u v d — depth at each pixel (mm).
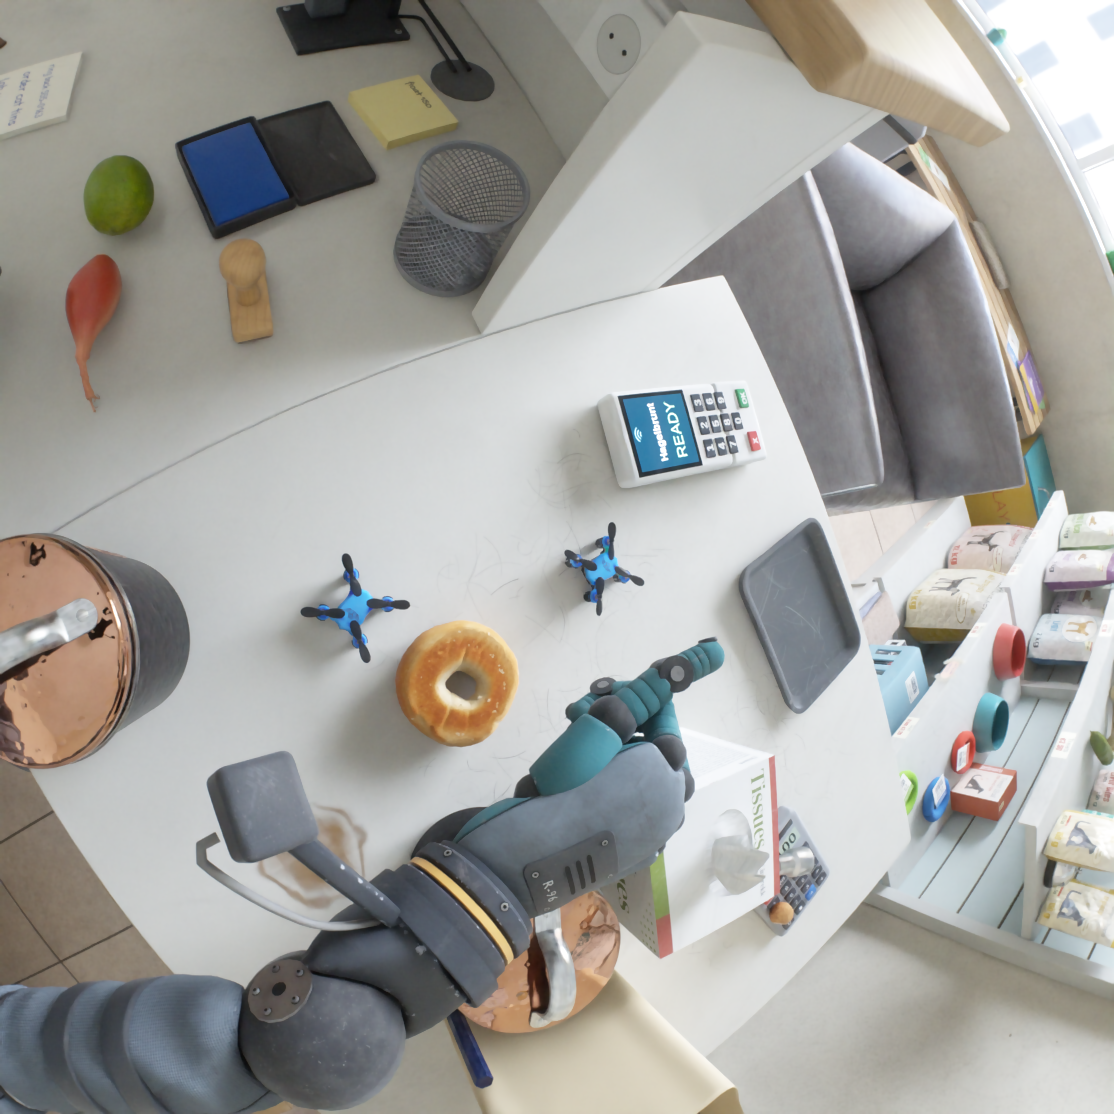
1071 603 1266
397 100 373
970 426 966
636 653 461
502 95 427
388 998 159
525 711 420
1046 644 1177
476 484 410
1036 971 594
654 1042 290
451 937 165
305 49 341
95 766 292
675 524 481
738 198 320
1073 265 1369
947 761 1025
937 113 199
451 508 402
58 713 180
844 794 573
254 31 324
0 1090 99
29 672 173
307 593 360
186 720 322
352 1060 132
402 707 362
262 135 325
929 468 1099
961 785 1029
